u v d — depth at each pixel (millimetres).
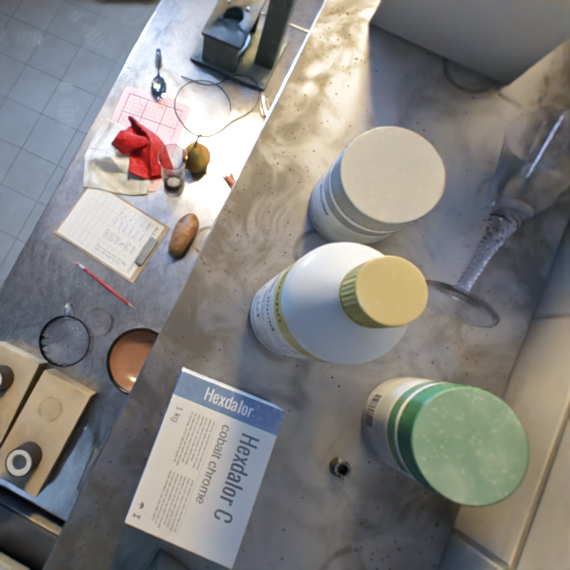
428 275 374
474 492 273
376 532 343
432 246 378
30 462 780
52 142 1952
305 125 399
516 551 285
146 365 368
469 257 375
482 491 273
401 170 308
